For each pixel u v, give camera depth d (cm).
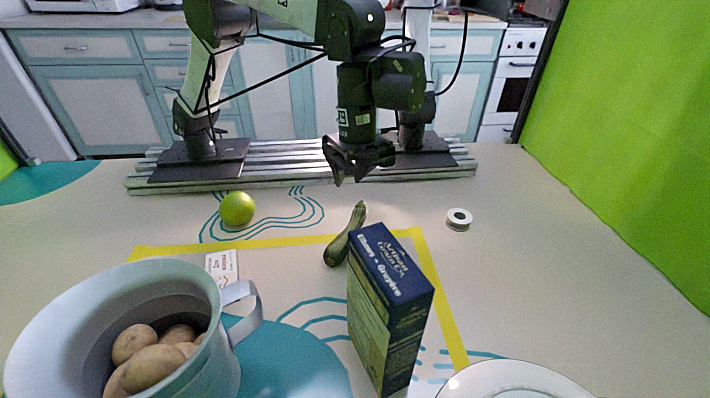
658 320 50.3
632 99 60.7
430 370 43.6
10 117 180.6
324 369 43.4
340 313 50.2
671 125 54.2
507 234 65.2
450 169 80.7
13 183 75.9
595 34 68.3
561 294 53.8
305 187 76.8
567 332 48.4
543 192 77.0
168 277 36.7
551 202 74.0
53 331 30.1
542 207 72.4
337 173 53.3
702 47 49.4
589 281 56.1
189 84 61.5
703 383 42.9
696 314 51.3
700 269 51.4
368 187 77.3
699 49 49.8
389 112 206.6
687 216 53.1
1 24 155.7
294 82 188.8
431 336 47.5
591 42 69.4
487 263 58.9
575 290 54.5
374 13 38.9
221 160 75.7
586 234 65.6
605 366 44.5
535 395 39.5
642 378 43.3
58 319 30.8
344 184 78.1
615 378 43.2
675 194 54.3
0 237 61.9
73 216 67.0
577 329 48.8
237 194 63.1
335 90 194.2
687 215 53.1
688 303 52.9
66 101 182.2
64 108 184.2
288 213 69.1
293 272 56.5
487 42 185.9
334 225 66.4
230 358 37.9
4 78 168.1
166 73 178.5
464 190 77.1
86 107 185.4
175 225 65.5
